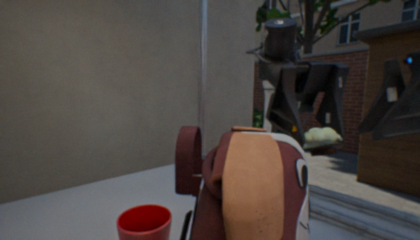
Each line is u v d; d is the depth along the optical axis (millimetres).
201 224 199
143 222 492
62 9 936
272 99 379
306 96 418
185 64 1365
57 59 940
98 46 1038
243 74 1722
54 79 940
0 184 863
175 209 672
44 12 899
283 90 352
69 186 1015
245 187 153
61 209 665
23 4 858
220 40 1533
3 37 830
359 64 4901
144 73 1198
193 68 1407
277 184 167
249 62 1755
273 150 201
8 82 849
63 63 955
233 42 1618
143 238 395
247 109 1794
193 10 1364
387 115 316
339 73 363
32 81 894
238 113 1727
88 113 1037
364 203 662
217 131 1597
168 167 1061
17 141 882
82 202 708
